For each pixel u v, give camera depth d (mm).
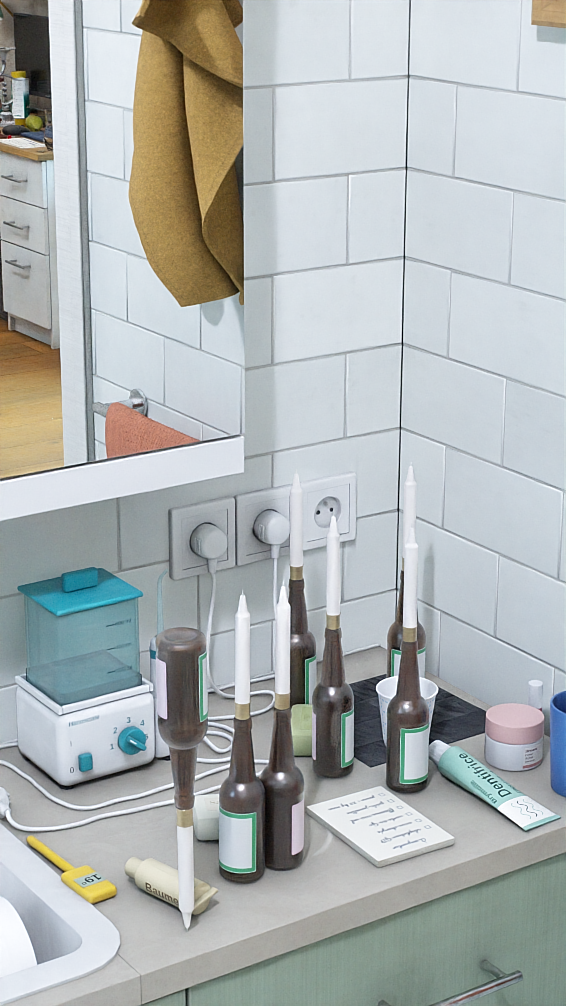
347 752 2028
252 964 1755
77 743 1989
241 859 1814
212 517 2177
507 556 2182
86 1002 1652
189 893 1725
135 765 2041
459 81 2106
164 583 2174
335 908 1788
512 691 2217
